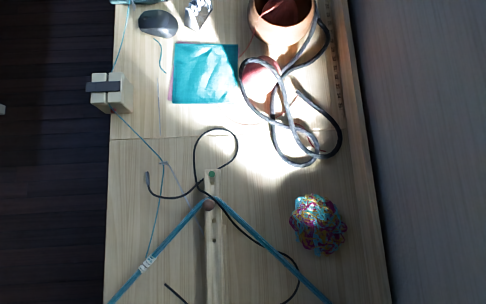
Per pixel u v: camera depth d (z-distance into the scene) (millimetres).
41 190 1559
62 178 1573
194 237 676
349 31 714
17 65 1709
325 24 796
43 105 1658
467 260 418
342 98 752
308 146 724
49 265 1481
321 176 709
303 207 654
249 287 655
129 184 700
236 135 728
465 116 409
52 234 1512
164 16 755
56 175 1576
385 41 607
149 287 652
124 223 681
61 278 1469
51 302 1445
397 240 598
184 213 687
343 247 675
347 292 655
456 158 430
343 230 651
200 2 737
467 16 398
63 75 1698
